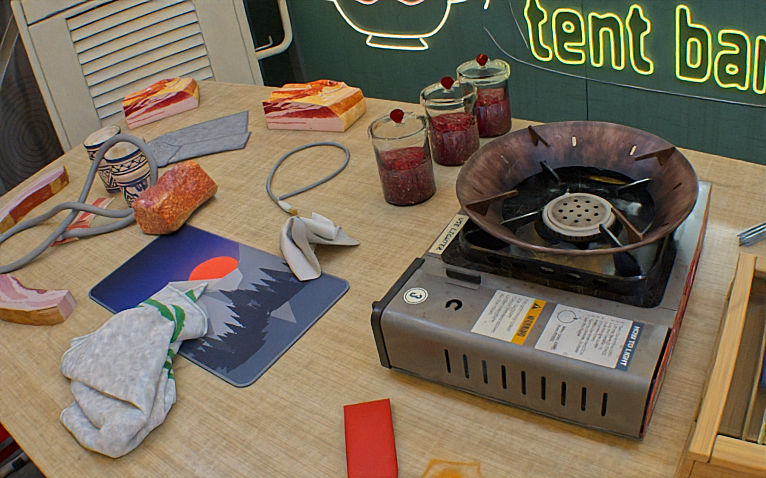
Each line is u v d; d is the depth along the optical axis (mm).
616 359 534
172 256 955
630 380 515
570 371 542
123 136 1042
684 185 656
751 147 1528
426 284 665
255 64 1760
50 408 718
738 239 766
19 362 801
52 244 1053
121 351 730
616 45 1622
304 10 2217
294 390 696
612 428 551
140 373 680
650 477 523
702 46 1469
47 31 1458
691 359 626
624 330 560
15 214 1160
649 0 1491
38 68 1491
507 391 599
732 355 537
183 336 764
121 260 977
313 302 812
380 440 604
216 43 1683
